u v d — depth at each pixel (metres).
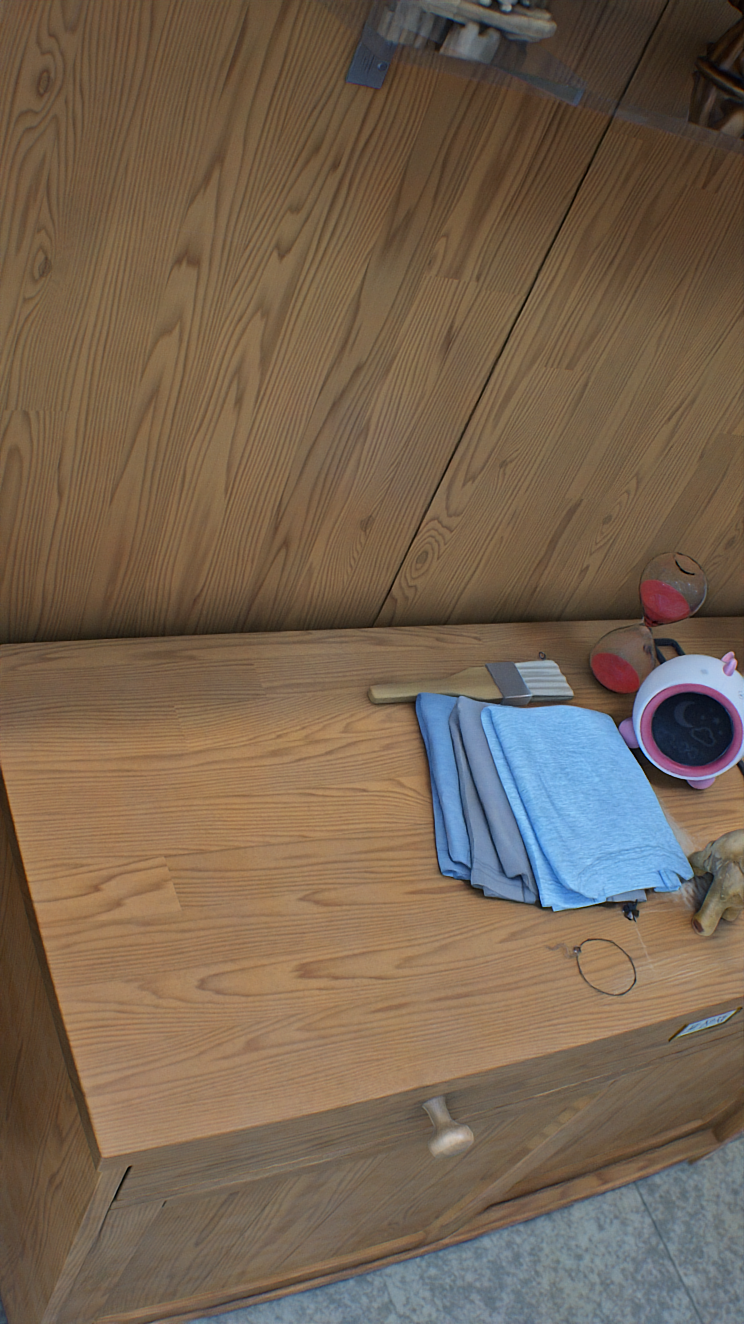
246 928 0.789
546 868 0.897
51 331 0.706
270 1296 1.321
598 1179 1.579
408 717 0.978
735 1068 1.425
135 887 0.781
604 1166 1.590
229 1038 0.728
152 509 0.858
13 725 0.836
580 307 0.850
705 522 1.126
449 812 0.898
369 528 0.961
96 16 0.555
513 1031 0.802
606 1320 1.521
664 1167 1.628
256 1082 0.713
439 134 0.692
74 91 0.585
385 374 0.837
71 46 0.563
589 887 0.890
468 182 0.728
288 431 0.847
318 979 0.780
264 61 0.612
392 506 0.951
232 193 0.676
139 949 0.750
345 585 1.006
